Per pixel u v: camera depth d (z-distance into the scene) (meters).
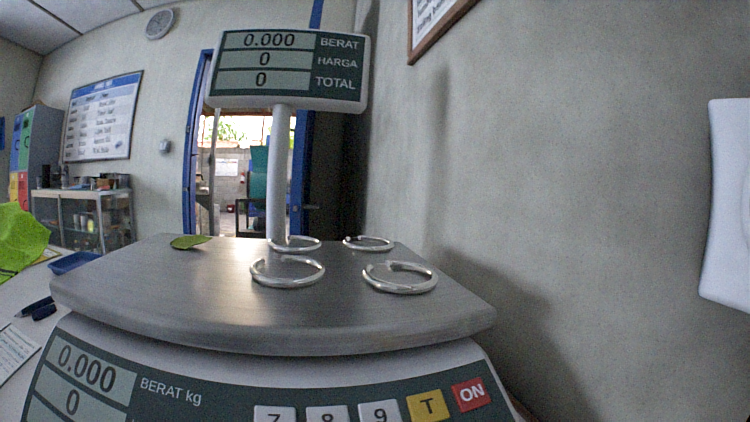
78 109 0.972
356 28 1.407
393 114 0.593
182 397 0.071
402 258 0.241
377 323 0.120
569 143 0.148
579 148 0.139
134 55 1.111
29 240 0.181
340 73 0.283
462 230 0.301
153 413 0.056
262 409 0.080
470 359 0.122
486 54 0.240
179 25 1.192
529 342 0.170
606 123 0.112
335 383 0.103
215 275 0.154
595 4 0.089
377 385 0.104
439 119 0.364
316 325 0.113
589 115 0.126
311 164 1.585
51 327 0.090
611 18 0.081
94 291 0.080
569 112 0.144
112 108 1.113
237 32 0.243
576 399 0.103
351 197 1.198
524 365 0.168
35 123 0.555
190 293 0.120
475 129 0.275
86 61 0.916
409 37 0.444
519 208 0.206
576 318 0.129
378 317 0.127
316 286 0.161
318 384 0.100
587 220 0.132
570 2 0.111
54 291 0.060
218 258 0.189
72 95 0.913
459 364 0.119
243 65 0.252
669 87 0.056
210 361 0.097
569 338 0.131
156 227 1.348
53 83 0.763
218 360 0.100
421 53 0.407
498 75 0.225
